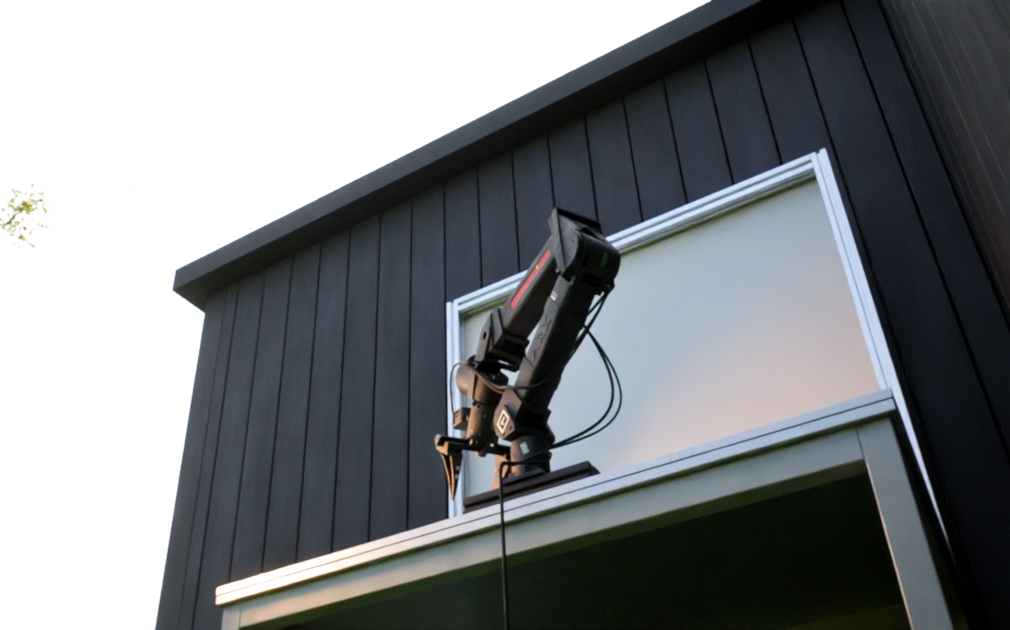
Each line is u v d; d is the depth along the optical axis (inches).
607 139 116.10
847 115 98.69
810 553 57.70
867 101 98.14
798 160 88.99
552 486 51.63
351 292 129.05
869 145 95.58
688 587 61.79
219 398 134.05
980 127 60.81
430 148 127.89
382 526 107.11
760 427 46.19
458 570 52.50
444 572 52.76
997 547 72.88
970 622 71.53
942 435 78.88
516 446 54.21
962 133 70.26
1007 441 75.95
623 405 88.72
